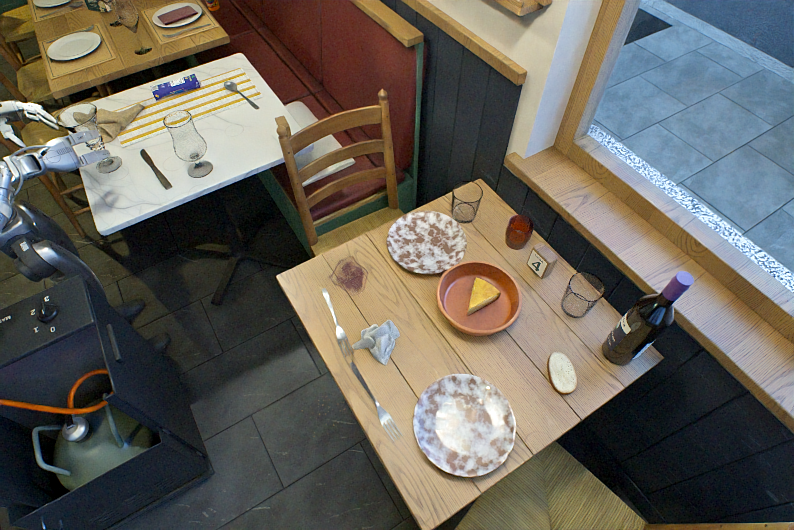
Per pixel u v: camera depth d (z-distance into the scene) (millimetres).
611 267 1132
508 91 1171
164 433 1264
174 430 1336
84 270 1398
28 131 1995
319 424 1691
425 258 1179
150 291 2034
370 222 1657
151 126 1516
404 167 1749
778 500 983
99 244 2193
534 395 980
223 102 1585
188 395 1759
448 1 1231
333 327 1080
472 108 1337
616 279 1135
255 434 1672
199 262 2123
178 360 1843
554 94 1117
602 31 995
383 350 1014
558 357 1014
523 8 943
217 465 1610
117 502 1321
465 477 888
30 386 1269
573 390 971
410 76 1464
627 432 1378
